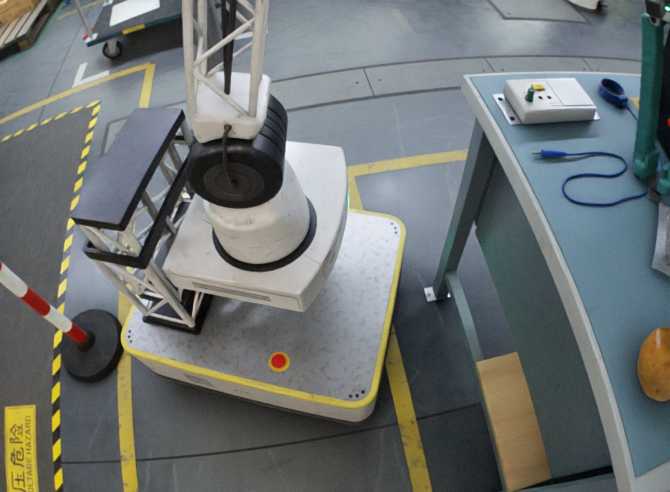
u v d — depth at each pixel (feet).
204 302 3.614
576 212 1.942
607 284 1.758
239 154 2.019
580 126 2.212
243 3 1.424
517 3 7.358
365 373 3.321
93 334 4.421
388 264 3.734
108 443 4.035
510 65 6.320
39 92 7.107
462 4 7.303
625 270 1.782
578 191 1.999
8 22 8.609
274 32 7.053
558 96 2.176
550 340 2.493
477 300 4.529
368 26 6.967
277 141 2.170
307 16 7.251
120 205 2.414
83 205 2.444
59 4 9.392
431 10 7.189
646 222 1.893
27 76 7.545
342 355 3.398
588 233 1.885
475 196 3.114
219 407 4.184
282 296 2.749
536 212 1.979
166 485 3.829
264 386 3.323
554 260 1.889
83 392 4.302
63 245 5.218
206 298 3.639
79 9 5.996
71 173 5.829
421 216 5.050
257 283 2.741
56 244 5.238
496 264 3.189
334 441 3.975
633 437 1.436
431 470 3.780
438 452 3.854
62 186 5.725
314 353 3.420
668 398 1.358
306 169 3.136
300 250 2.822
